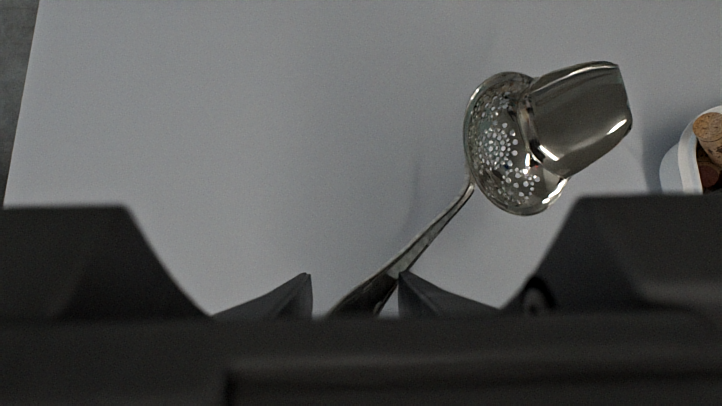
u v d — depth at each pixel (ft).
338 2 1.566
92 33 1.643
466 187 0.589
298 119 1.519
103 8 1.654
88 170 1.567
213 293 1.462
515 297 0.175
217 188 1.512
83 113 1.601
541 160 0.687
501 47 1.487
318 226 1.460
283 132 1.518
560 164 0.679
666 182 1.316
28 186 1.581
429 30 1.519
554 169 0.680
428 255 1.413
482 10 1.511
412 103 1.489
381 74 1.514
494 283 1.382
